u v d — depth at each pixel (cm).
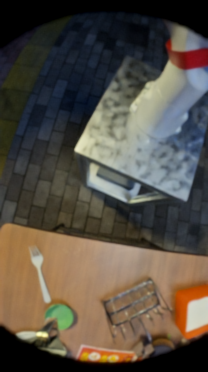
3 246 38.3
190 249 122.9
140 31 152.8
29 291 37.5
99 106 49.1
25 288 37.5
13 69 124.4
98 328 38.4
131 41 147.3
